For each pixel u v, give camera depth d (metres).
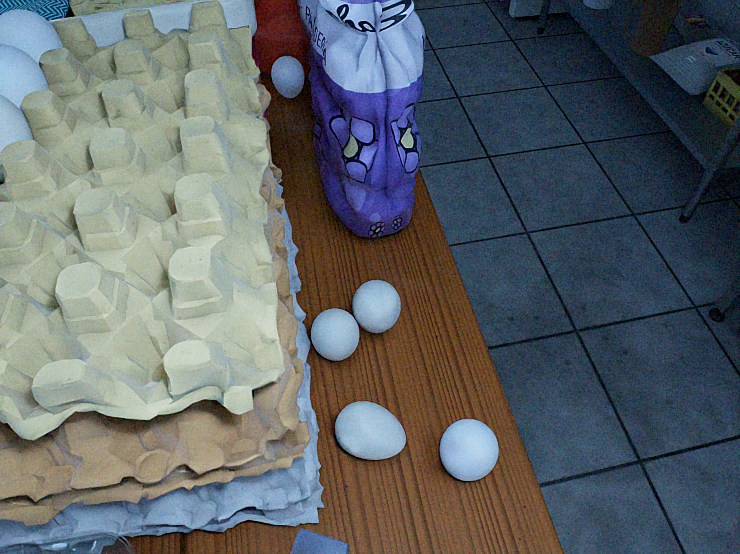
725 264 1.728
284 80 0.682
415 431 0.439
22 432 0.210
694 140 1.720
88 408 0.214
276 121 0.692
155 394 0.216
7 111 0.283
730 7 2.126
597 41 2.130
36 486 0.262
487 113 2.236
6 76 0.302
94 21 0.395
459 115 2.231
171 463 0.269
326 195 0.587
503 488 0.409
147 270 0.275
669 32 2.137
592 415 1.429
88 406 0.213
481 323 1.613
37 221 0.265
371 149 0.457
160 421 0.262
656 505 1.283
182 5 0.403
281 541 0.390
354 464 0.423
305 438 0.329
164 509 0.342
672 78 1.897
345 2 0.386
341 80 0.413
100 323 0.230
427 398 0.456
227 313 0.243
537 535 0.388
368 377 0.469
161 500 0.341
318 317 0.450
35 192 0.287
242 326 0.250
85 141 0.326
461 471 0.378
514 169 2.023
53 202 0.291
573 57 2.488
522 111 2.240
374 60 0.404
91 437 0.262
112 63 0.386
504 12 2.759
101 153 0.278
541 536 0.388
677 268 1.723
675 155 2.057
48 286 0.269
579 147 2.094
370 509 0.402
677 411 1.428
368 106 0.420
